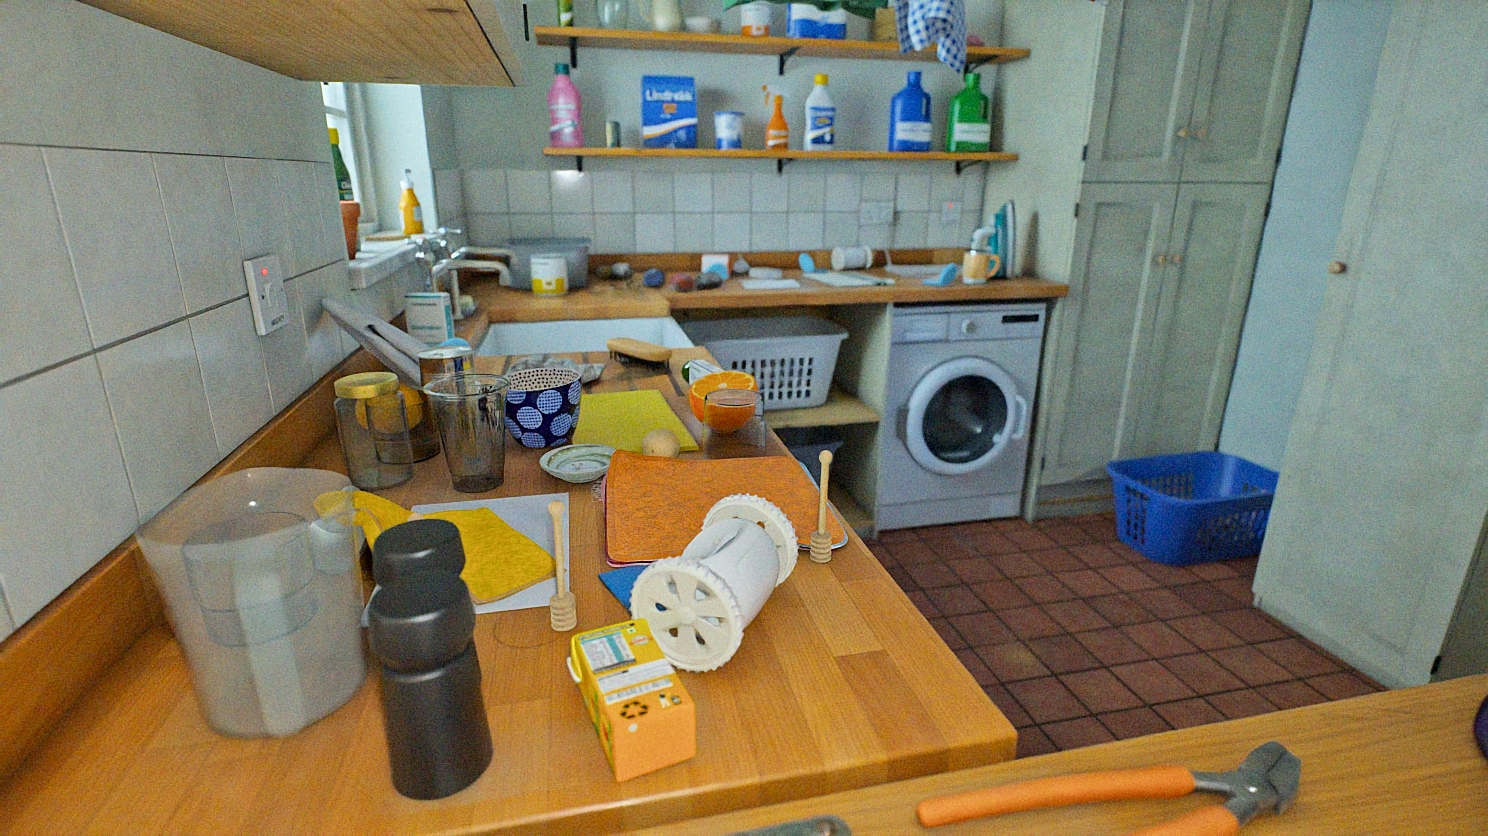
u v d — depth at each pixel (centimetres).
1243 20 243.8
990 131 298.7
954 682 53.6
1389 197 183.7
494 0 60.0
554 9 251.4
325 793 43.7
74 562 52.8
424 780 42.6
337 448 98.9
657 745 44.9
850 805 43.1
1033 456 279.5
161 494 64.1
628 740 43.9
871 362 261.8
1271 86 253.2
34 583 48.9
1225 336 279.2
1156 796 43.1
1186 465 281.7
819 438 293.4
